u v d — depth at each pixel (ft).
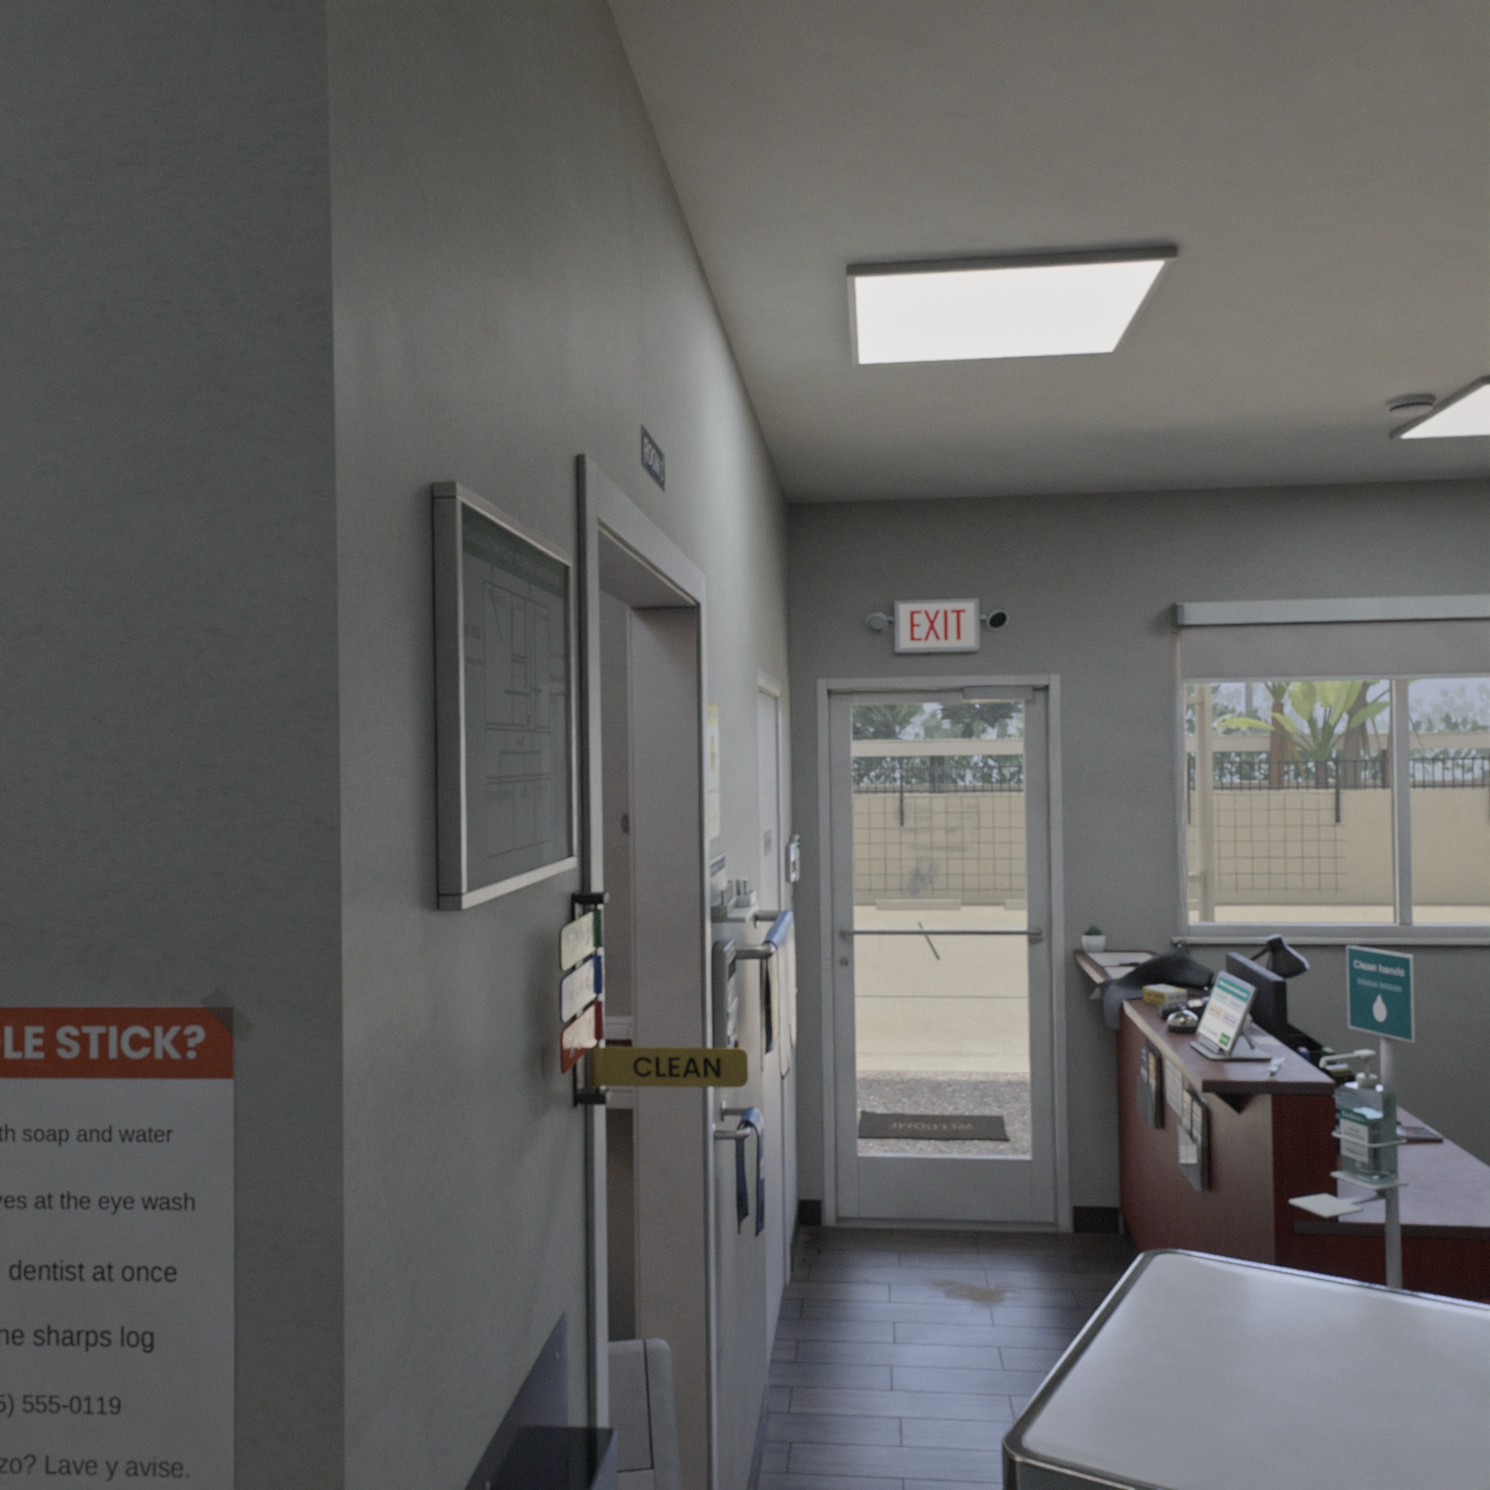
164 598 2.785
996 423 13.048
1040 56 6.203
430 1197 3.259
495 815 3.680
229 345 2.772
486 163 3.865
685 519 7.779
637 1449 6.911
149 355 2.790
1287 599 16.399
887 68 6.282
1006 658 16.738
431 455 3.339
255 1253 2.759
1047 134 6.976
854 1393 12.550
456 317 3.560
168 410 2.785
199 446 2.778
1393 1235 9.392
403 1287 3.073
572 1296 4.717
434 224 3.396
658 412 6.862
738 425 10.901
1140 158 7.281
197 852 2.776
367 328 2.934
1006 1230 16.686
